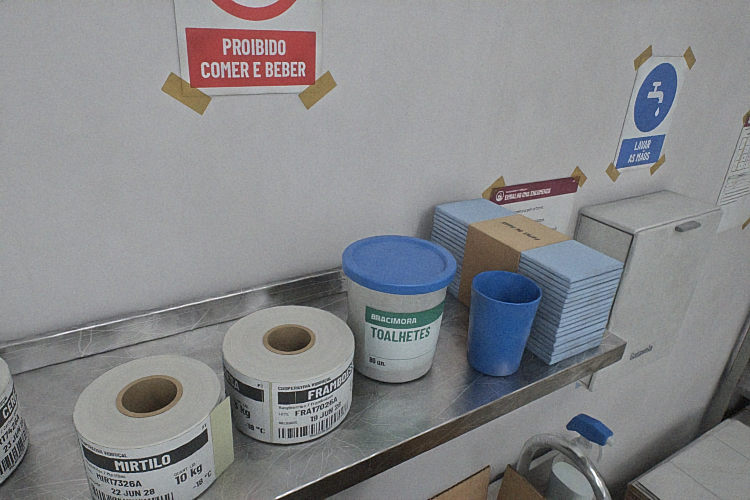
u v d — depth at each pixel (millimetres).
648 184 1033
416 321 505
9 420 407
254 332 487
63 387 506
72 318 538
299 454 448
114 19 456
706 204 999
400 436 474
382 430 479
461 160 740
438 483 1056
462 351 597
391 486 970
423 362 539
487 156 765
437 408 510
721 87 1036
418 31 621
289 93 566
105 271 537
